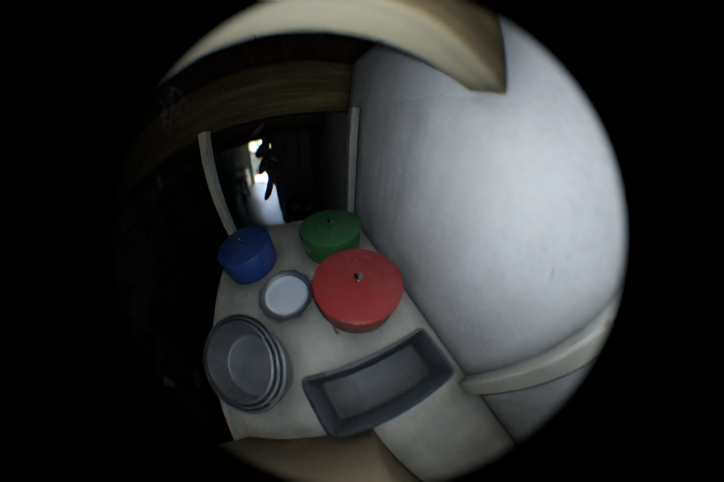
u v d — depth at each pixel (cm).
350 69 32.8
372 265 34.2
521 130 7.5
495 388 9.1
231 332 18.7
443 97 14.6
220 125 25.0
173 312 70.2
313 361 22.3
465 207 18.8
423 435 8.4
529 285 10.5
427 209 26.4
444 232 23.8
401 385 19.2
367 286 29.5
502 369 10.8
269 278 35.1
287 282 36.5
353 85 36.9
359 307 25.7
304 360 22.0
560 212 6.2
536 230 9.5
